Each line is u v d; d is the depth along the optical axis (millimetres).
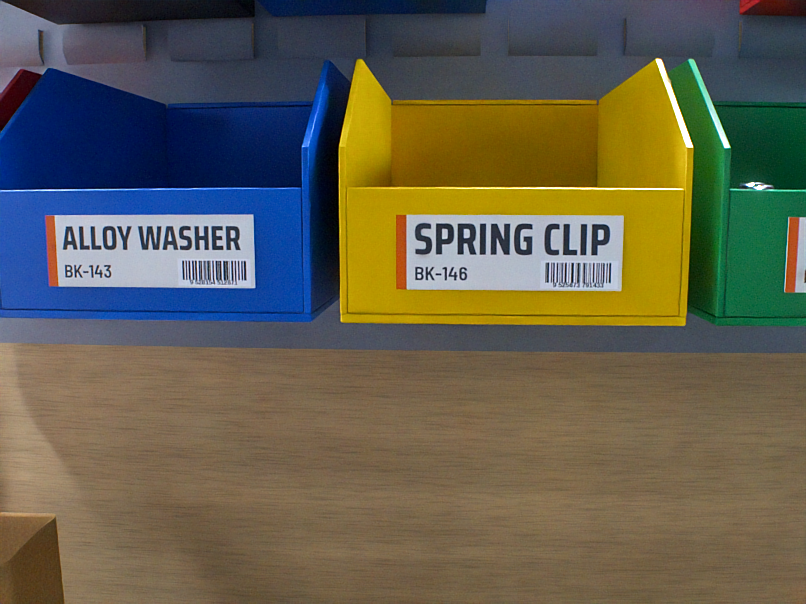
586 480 524
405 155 467
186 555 547
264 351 525
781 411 511
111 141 397
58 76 340
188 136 473
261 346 498
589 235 281
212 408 532
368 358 522
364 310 291
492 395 520
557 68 466
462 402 522
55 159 340
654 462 520
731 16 456
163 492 542
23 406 540
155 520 545
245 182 475
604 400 516
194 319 295
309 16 470
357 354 522
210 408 532
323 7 443
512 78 468
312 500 537
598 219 281
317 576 544
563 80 467
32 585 444
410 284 287
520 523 530
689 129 319
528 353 515
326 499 536
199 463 538
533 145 462
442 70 470
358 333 493
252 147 471
